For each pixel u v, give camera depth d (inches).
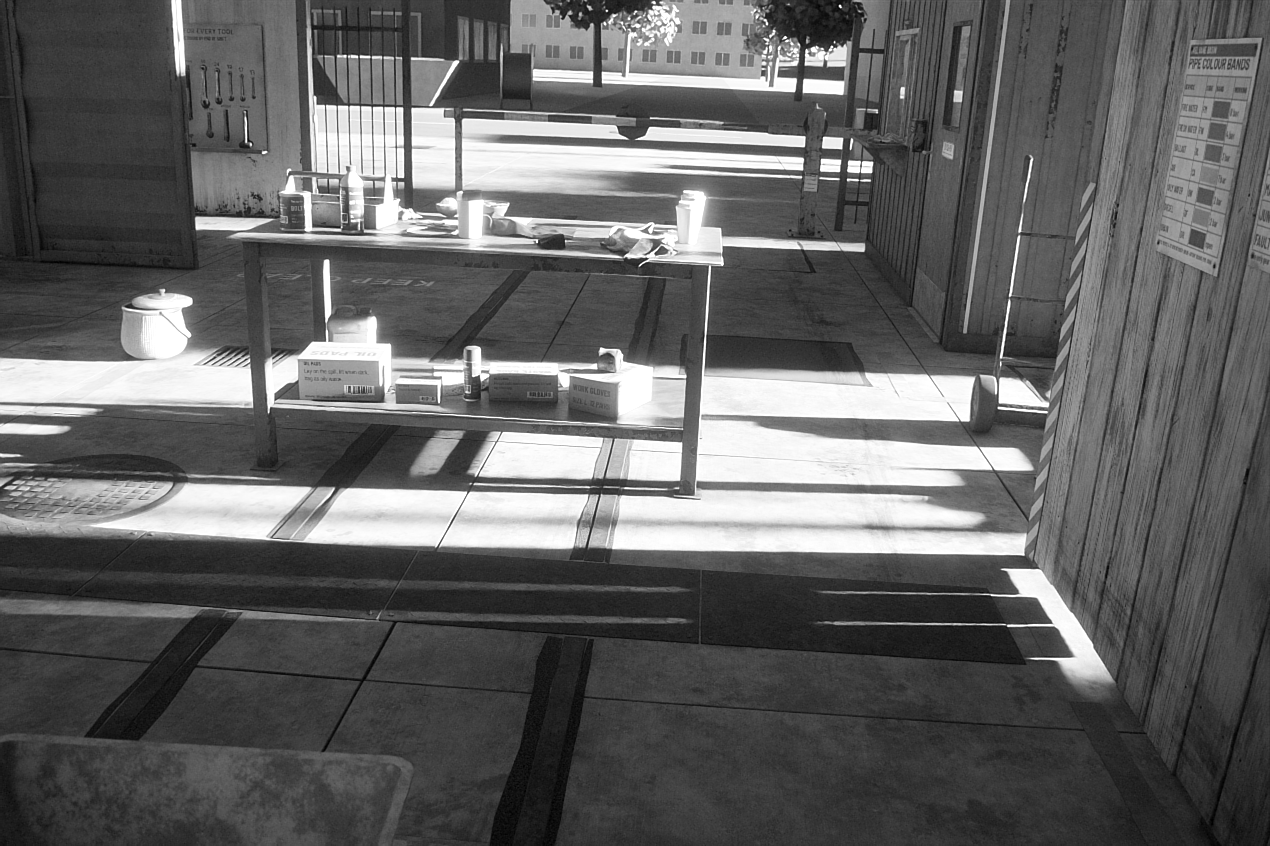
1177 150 100.78
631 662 111.91
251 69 367.62
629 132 391.96
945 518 151.53
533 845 84.88
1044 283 236.49
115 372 199.87
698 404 150.58
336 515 143.48
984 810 91.31
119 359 208.24
